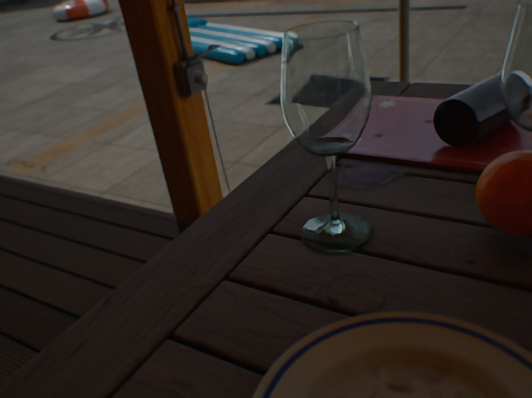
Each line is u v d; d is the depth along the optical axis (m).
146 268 0.510
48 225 2.196
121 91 3.864
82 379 0.394
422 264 0.461
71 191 2.458
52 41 6.199
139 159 2.683
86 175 2.598
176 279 0.488
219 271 0.489
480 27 4.049
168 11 1.494
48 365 0.412
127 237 2.021
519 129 0.652
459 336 0.356
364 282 0.448
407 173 0.610
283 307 0.434
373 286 0.441
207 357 0.397
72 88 4.140
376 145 0.669
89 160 2.765
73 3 7.878
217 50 4.174
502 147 0.616
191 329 0.426
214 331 0.420
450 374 0.345
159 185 2.384
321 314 0.420
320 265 0.477
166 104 1.610
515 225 0.430
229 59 4.045
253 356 0.391
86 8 7.414
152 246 1.940
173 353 0.405
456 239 0.483
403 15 1.496
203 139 1.733
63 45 5.876
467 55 3.464
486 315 0.395
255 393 0.334
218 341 0.410
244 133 2.797
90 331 0.440
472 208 0.525
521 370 0.325
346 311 0.423
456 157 0.610
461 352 0.347
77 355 0.417
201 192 1.771
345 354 0.360
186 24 1.572
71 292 1.759
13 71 5.018
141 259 1.874
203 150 1.742
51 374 0.403
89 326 0.446
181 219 1.861
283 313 0.428
